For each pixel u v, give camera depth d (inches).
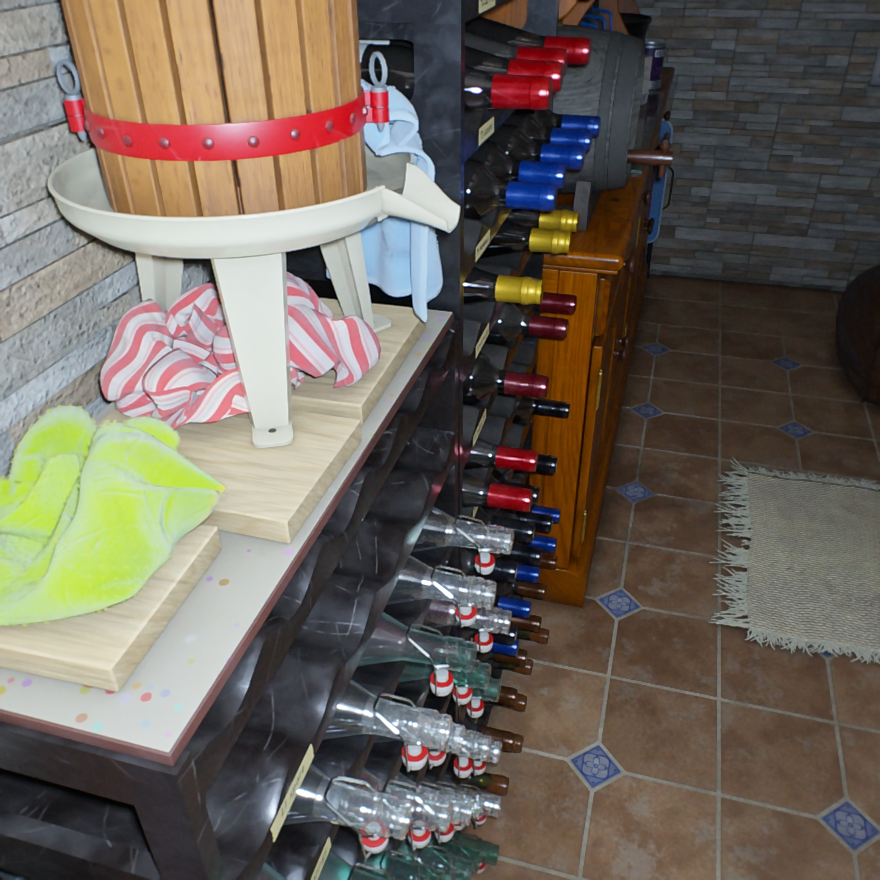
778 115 123.05
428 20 29.78
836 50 116.48
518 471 65.74
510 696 57.28
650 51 102.63
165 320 27.38
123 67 20.90
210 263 38.09
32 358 27.92
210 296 29.61
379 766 35.70
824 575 77.82
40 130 26.88
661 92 102.81
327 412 27.85
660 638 71.91
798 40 117.20
